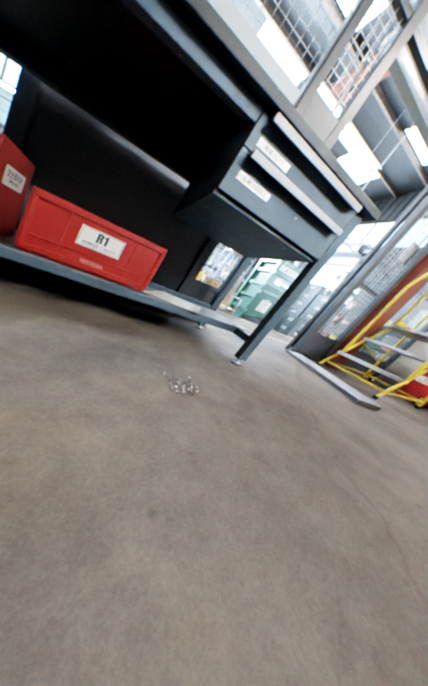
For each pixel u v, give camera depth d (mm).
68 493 243
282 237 772
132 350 678
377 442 787
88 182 1019
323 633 218
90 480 265
